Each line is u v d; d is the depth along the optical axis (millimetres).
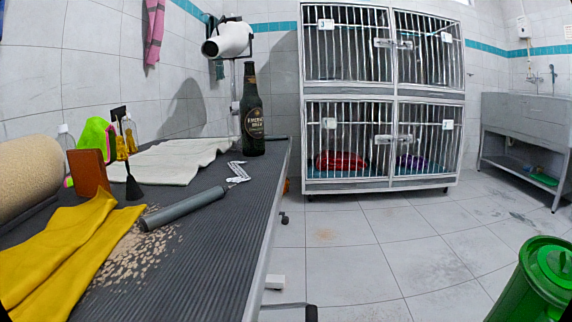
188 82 1338
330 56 1874
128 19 701
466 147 1986
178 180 370
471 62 1761
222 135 2015
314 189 1525
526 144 1539
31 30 269
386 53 1406
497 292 529
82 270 123
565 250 202
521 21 1199
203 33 1498
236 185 361
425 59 1795
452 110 1482
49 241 147
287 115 2057
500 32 1602
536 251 289
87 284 114
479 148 1972
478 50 1714
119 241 189
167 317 112
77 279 110
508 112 1395
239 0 1817
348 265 942
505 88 1765
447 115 1562
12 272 79
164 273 156
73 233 179
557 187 869
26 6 217
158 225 222
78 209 241
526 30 1171
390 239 1098
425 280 752
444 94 1300
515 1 1220
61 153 276
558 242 267
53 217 191
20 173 170
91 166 270
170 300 128
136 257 170
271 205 290
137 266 158
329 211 1479
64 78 444
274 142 706
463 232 1014
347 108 1973
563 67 835
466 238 954
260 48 1925
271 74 1977
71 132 497
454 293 628
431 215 1271
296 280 873
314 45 1860
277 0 1800
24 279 73
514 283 294
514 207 1099
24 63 278
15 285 60
